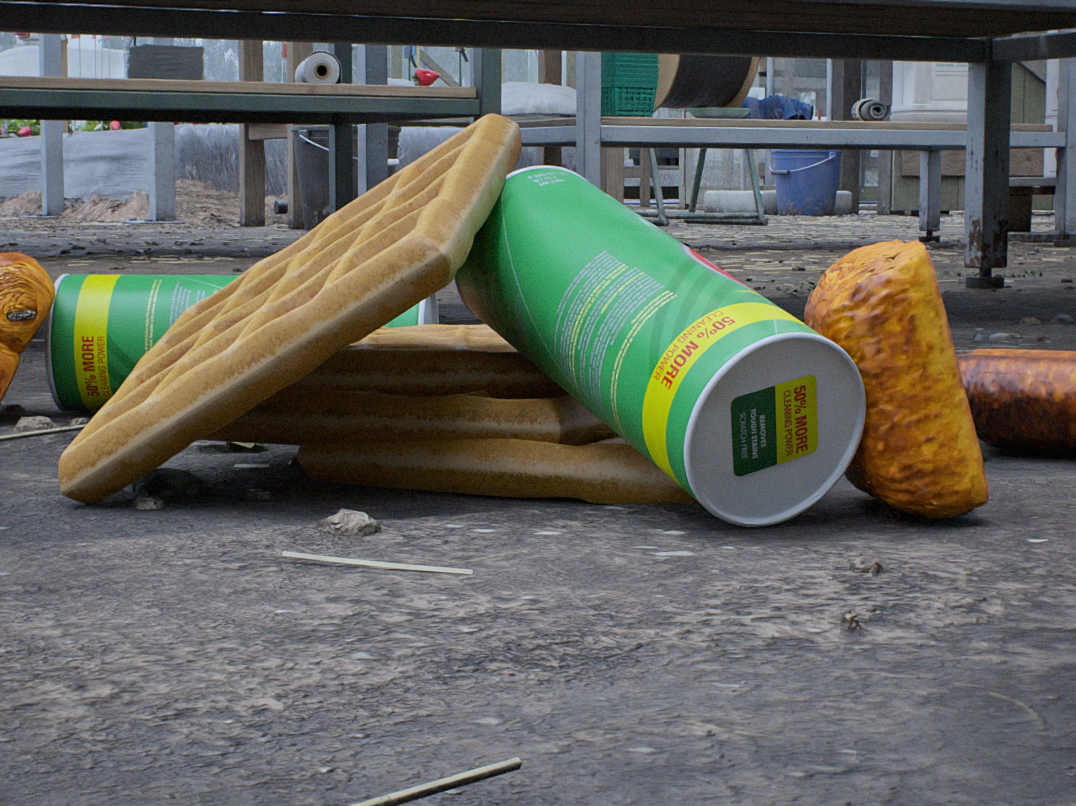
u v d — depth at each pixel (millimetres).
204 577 645
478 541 708
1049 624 582
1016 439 942
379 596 613
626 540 707
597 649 542
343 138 4243
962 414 739
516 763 415
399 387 857
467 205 782
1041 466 921
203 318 886
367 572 652
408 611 591
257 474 877
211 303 923
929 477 736
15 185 8437
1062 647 553
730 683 511
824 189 8995
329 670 515
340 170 4246
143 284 1088
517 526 736
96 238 4676
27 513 776
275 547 697
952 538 718
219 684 502
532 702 492
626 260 774
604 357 756
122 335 1074
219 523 756
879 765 440
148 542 704
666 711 484
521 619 580
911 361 732
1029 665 533
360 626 570
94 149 7601
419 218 757
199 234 5354
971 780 430
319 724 471
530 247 810
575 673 519
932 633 569
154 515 773
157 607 600
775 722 473
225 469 898
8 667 521
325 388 856
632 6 2061
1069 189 4308
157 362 852
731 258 3615
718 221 6894
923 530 736
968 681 514
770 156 11227
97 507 791
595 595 616
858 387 734
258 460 929
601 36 2275
